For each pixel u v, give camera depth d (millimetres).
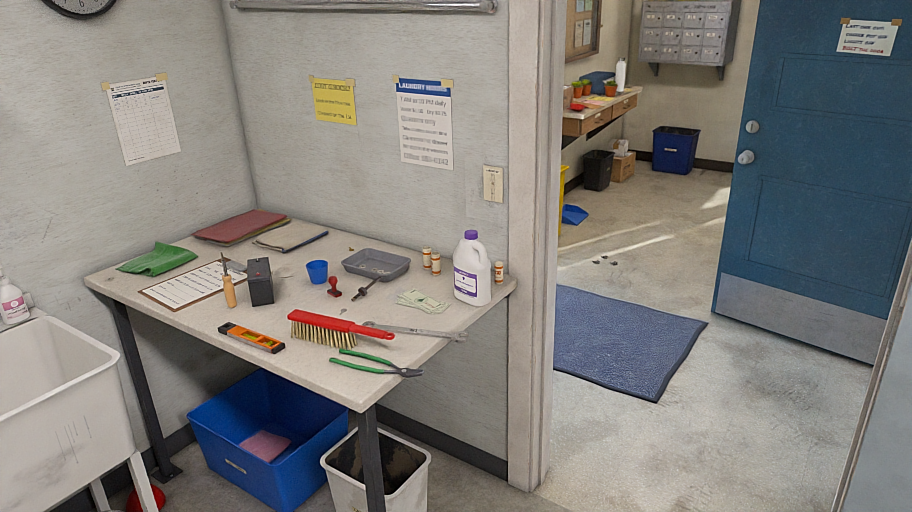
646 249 4331
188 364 2582
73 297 2138
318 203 2462
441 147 2013
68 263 2100
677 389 2908
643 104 6050
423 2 1812
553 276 2094
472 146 1946
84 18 1982
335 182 2362
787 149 2958
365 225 2354
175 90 2283
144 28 2144
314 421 2602
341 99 2186
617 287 3838
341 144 2270
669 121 5968
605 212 4997
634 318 3488
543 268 2011
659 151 5832
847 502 1586
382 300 1908
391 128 2107
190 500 2384
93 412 1712
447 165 2026
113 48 2074
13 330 1902
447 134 1981
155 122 2245
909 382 1396
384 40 1990
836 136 2797
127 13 2087
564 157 5247
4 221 1917
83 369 1908
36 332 1956
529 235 1930
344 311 1851
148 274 2106
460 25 1815
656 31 5405
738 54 5427
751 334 3313
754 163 3085
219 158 2497
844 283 2972
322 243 2324
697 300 3661
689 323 3422
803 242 3043
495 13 1739
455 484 2416
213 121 2439
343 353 1647
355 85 2128
